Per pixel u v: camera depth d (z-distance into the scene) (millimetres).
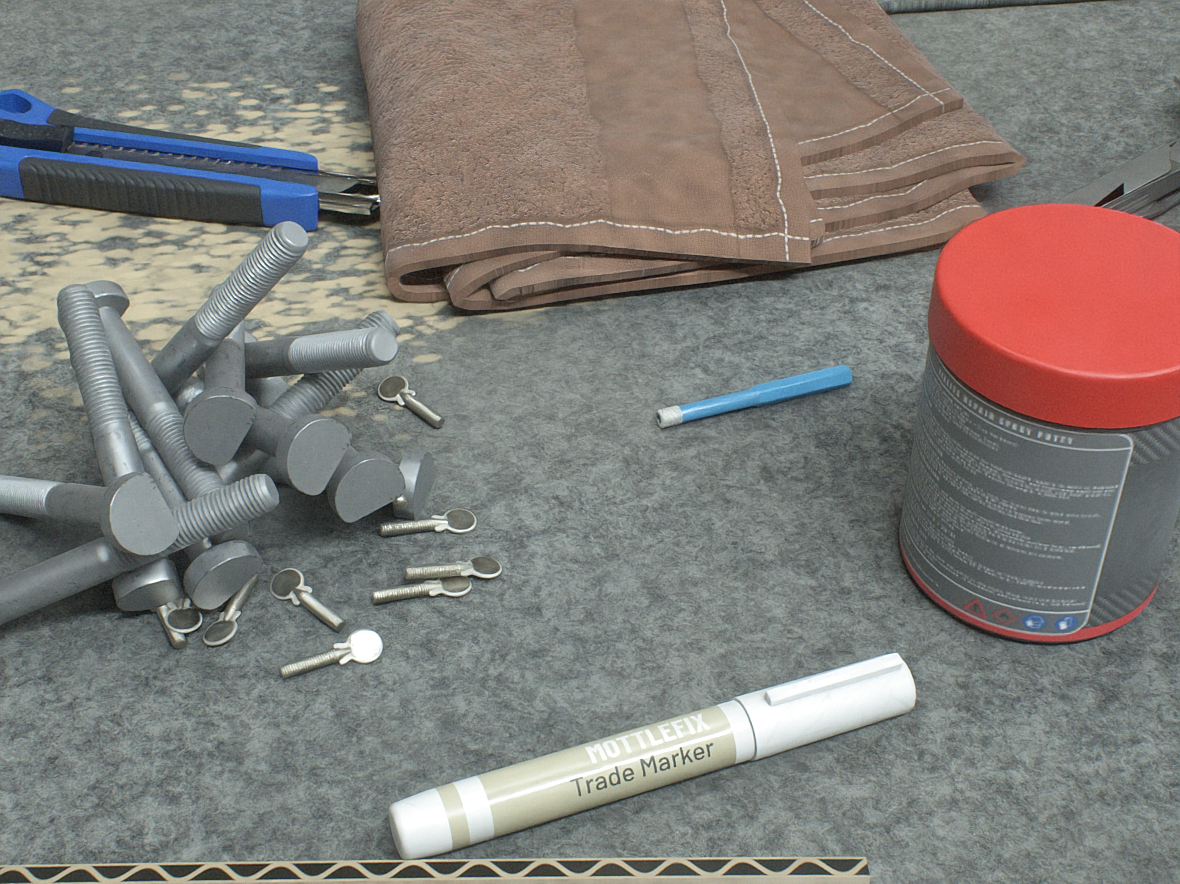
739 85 682
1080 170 701
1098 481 475
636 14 722
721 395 598
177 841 463
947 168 666
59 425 582
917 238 651
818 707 480
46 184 667
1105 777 482
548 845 463
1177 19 791
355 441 578
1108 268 486
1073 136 719
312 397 546
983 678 507
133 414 537
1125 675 508
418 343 616
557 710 496
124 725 491
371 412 589
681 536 548
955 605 518
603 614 523
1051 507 482
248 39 769
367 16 722
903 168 667
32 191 671
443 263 619
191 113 725
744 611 525
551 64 689
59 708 495
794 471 570
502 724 492
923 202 661
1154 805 475
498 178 634
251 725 491
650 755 467
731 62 696
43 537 544
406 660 509
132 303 630
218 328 527
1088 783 480
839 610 526
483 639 515
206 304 526
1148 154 682
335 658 506
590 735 490
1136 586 509
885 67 709
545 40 704
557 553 542
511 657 510
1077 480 475
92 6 789
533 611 524
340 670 506
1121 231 499
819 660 511
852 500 560
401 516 549
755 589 531
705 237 628
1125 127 725
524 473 568
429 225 626
